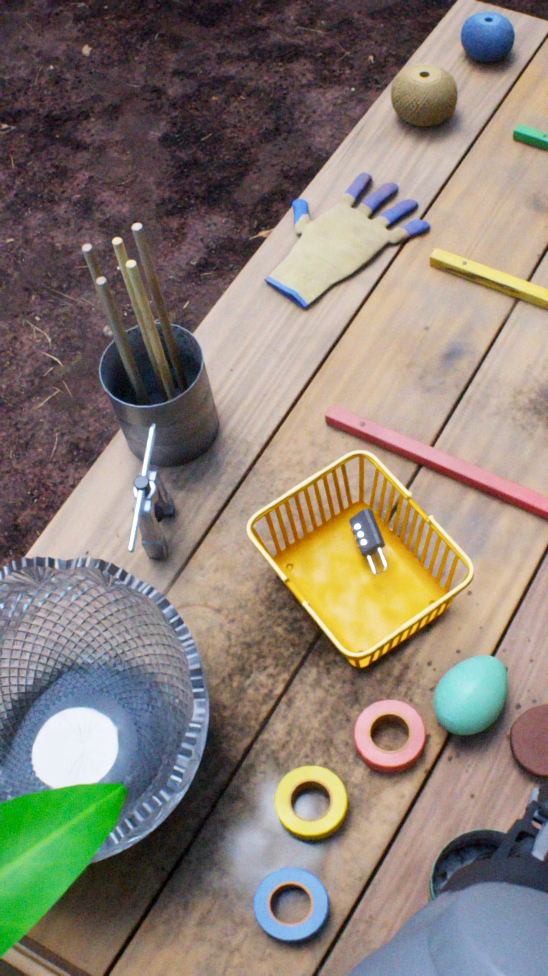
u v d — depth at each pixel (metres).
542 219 1.193
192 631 0.975
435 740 0.900
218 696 0.939
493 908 0.387
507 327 1.117
